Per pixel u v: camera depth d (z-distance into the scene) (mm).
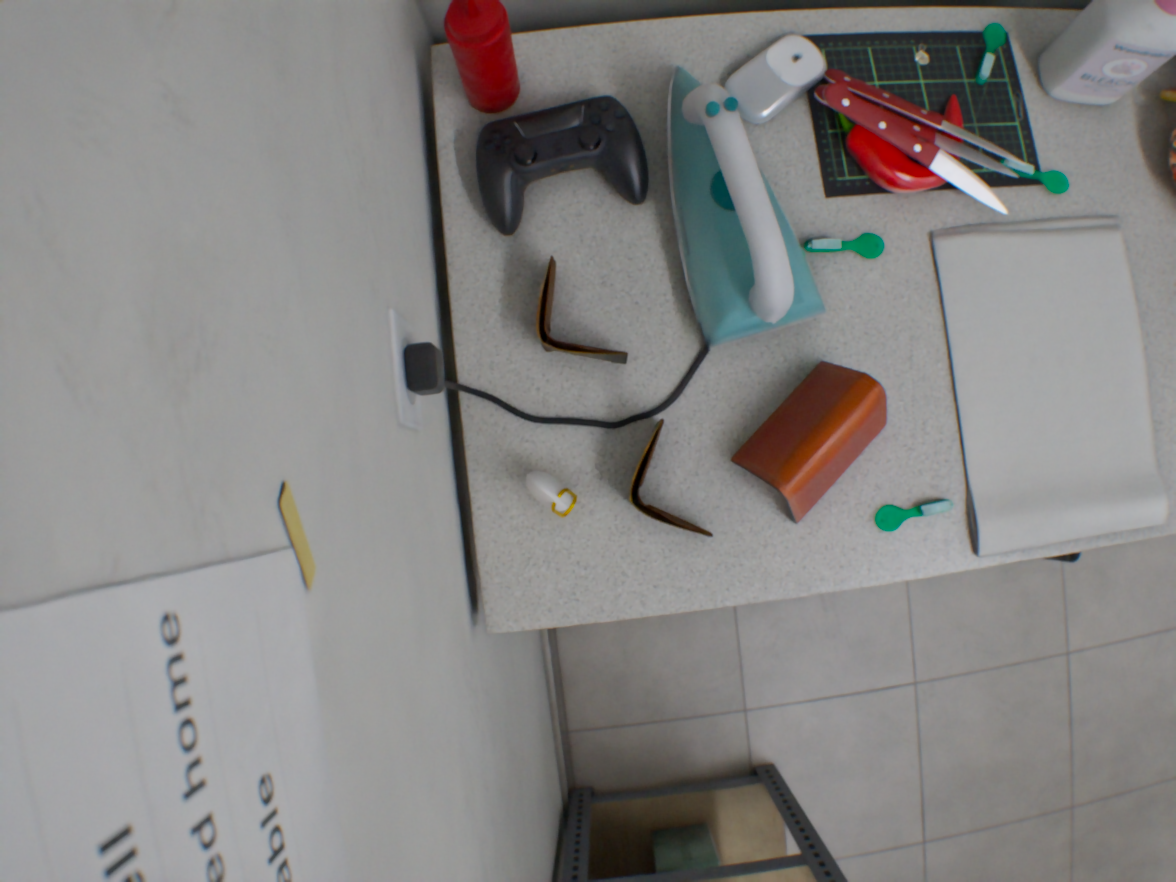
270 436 422
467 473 948
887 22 973
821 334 954
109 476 265
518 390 951
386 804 528
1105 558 1841
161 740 270
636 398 951
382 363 682
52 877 193
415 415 767
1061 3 1120
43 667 212
